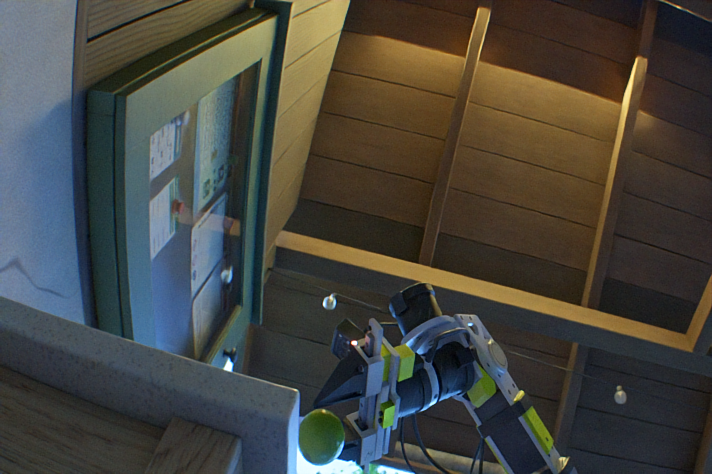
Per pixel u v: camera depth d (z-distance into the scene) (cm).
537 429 87.0
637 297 235.7
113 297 77.4
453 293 200.0
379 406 70.7
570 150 226.5
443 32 215.0
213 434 33.5
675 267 237.0
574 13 221.6
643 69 219.1
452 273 206.8
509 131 222.4
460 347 79.4
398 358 68.9
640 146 230.4
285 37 117.4
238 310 139.2
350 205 216.1
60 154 59.7
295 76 162.5
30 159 52.9
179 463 31.0
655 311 237.3
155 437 33.2
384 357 68.4
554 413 234.9
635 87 219.3
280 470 35.8
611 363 236.5
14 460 26.9
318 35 173.7
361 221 217.3
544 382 233.2
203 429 33.5
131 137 67.7
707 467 237.8
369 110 213.8
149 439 32.9
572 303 232.0
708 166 235.4
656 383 240.1
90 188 68.6
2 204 49.0
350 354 67.1
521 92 221.7
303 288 216.2
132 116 66.3
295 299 216.0
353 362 66.5
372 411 71.8
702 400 243.9
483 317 204.8
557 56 222.3
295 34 150.5
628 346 212.0
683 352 213.9
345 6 195.9
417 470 218.2
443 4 213.8
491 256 225.8
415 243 221.1
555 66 222.6
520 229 226.5
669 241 235.6
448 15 214.6
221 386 33.9
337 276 195.5
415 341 79.3
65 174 62.1
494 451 88.1
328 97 210.8
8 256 52.3
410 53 213.9
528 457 87.5
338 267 193.9
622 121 222.9
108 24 61.9
